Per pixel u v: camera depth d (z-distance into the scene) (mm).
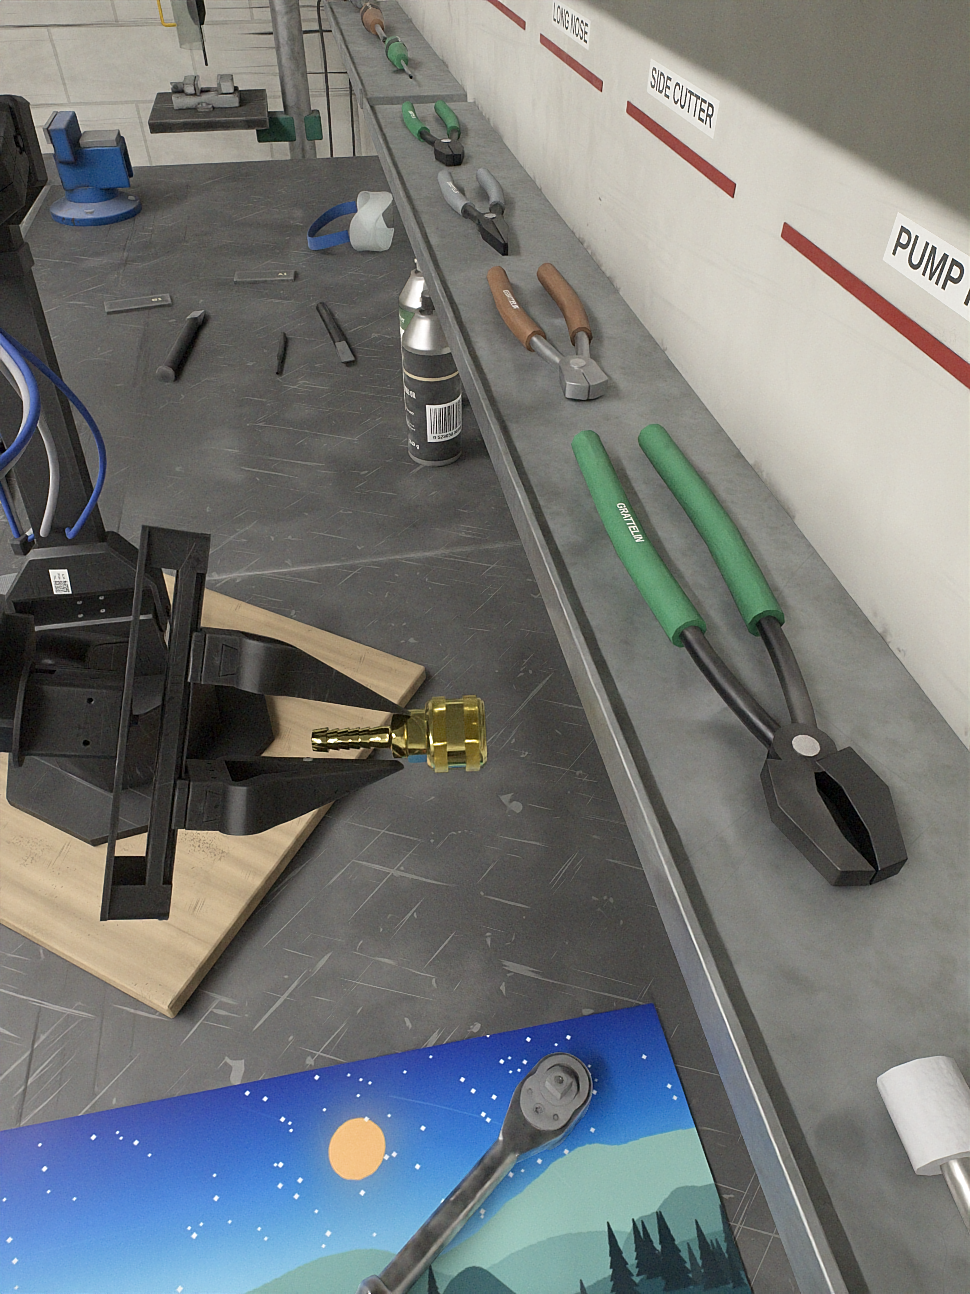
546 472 420
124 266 1493
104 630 615
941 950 244
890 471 320
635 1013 569
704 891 257
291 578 891
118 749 305
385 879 642
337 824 676
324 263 1510
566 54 620
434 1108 526
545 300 567
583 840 667
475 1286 463
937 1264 191
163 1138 513
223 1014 569
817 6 327
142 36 2623
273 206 1724
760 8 365
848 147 320
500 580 892
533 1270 468
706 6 411
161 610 619
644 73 492
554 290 555
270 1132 516
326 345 1279
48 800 658
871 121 305
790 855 266
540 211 693
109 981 575
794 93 349
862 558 344
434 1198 492
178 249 1552
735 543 357
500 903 628
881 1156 207
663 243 496
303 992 580
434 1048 552
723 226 423
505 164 785
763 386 404
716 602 352
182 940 587
